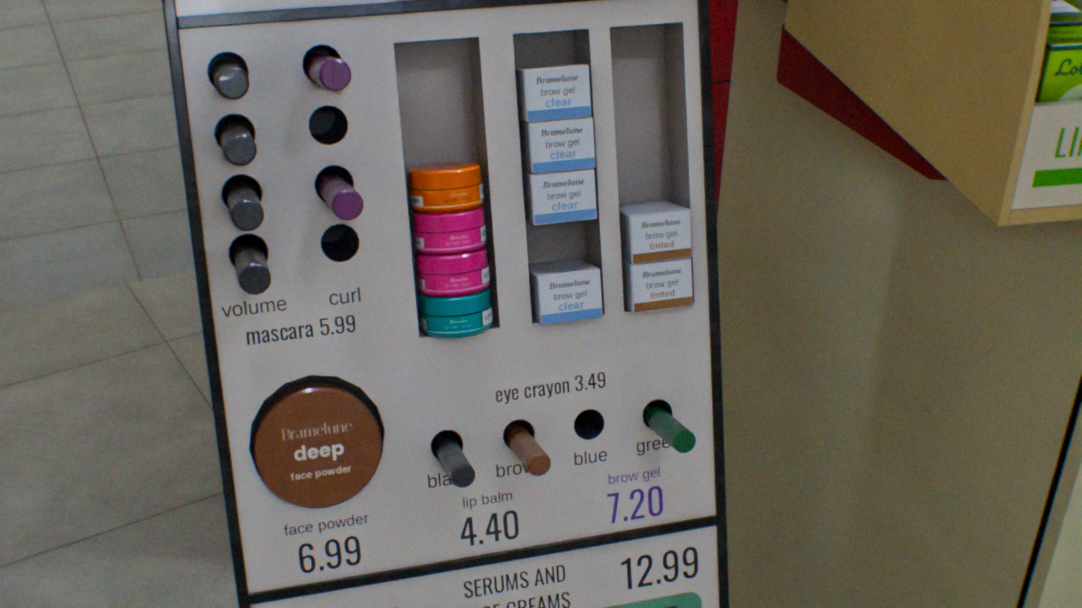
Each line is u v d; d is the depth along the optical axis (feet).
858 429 3.474
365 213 2.208
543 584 2.436
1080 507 2.795
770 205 3.662
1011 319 2.846
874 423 3.400
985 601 3.115
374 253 2.226
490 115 2.229
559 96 2.233
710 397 2.447
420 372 2.290
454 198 2.203
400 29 2.160
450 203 2.203
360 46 2.149
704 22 2.287
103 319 7.843
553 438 2.381
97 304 7.989
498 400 2.338
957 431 3.092
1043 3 1.789
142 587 5.906
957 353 3.037
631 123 2.401
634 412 2.413
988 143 1.959
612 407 2.399
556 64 2.304
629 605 2.493
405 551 2.351
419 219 2.229
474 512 2.370
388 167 2.202
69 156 9.793
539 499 2.399
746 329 3.919
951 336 3.045
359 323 2.244
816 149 3.403
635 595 2.491
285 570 2.300
